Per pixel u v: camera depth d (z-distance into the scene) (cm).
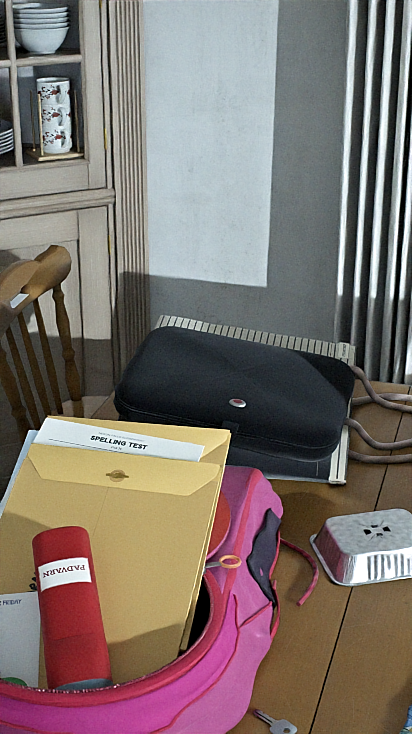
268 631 120.4
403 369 256.9
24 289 215.7
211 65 254.8
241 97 255.5
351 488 153.4
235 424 151.3
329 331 270.9
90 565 113.0
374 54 230.7
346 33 229.8
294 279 268.6
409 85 236.5
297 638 123.1
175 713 103.5
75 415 224.8
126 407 154.6
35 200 256.7
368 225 248.8
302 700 113.7
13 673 108.6
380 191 239.5
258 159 259.9
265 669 118.3
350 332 262.4
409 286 248.5
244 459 154.1
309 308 270.3
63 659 104.5
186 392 155.1
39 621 112.6
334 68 246.2
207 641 108.0
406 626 125.0
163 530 119.8
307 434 150.2
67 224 263.4
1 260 259.9
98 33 250.0
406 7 223.6
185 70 257.2
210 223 270.0
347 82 232.0
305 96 250.7
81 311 274.2
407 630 124.4
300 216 262.0
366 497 151.2
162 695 103.1
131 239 271.4
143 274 276.5
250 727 110.1
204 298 278.3
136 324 280.8
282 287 270.4
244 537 127.9
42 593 110.4
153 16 254.7
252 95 254.5
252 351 166.2
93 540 119.4
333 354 179.4
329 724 110.5
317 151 254.7
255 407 153.4
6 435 277.1
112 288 275.0
